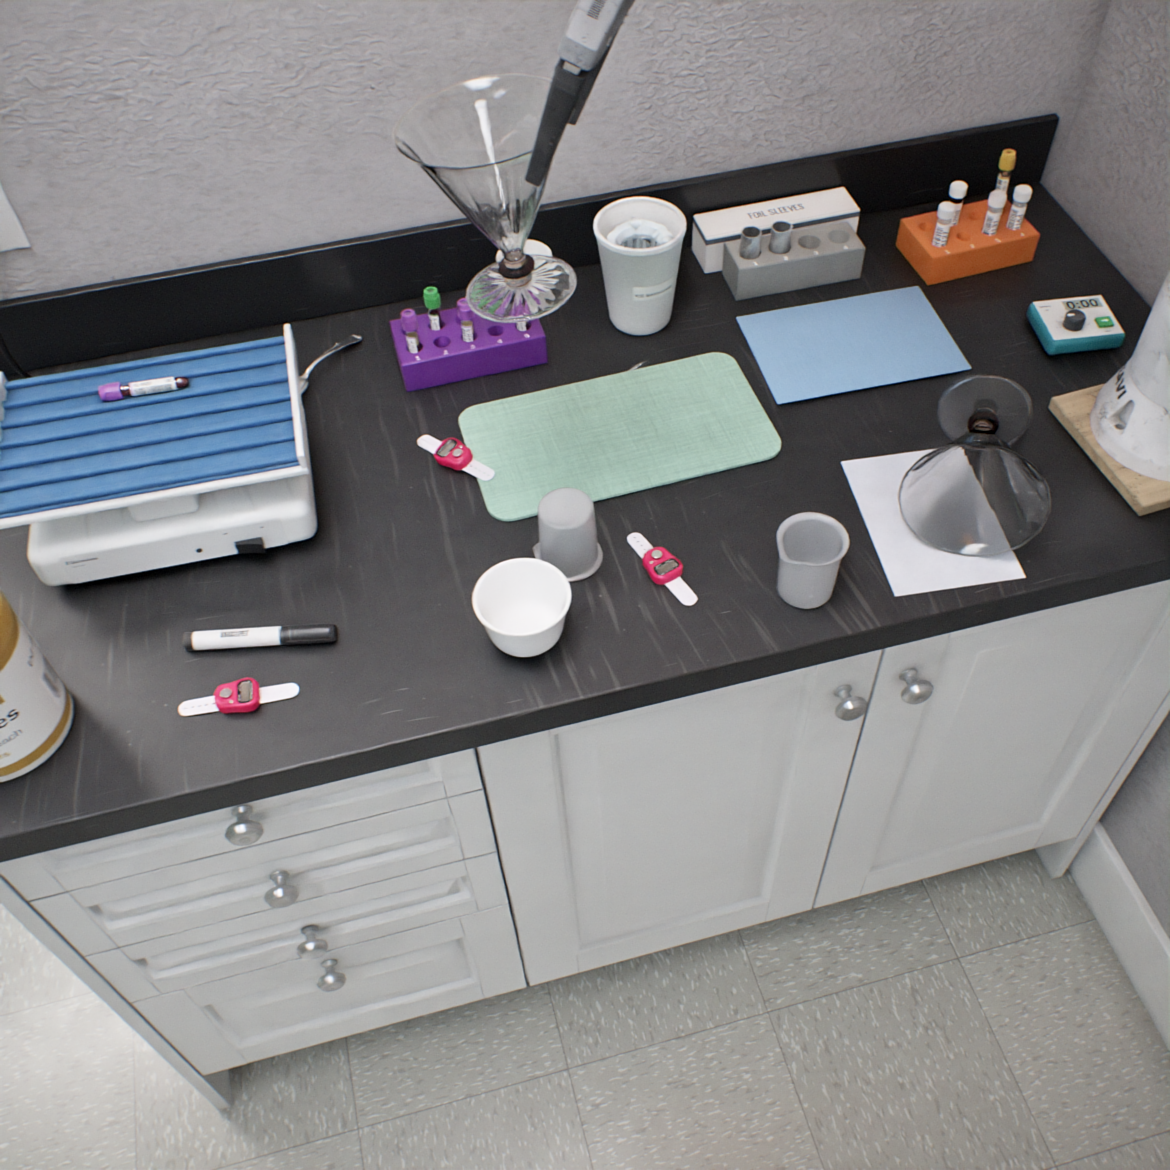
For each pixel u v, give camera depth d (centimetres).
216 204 126.0
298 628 108.2
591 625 109.8
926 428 124.6
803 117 136.7
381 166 127.6
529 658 107.6
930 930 184.5
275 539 113.9
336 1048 175.6
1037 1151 164.5
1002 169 137.2
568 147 131.7
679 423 125.3
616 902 151.3
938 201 149.6
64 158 118.0
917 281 139.8
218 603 112.5
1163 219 135.2
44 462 108.5
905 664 123.5
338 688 106.1
